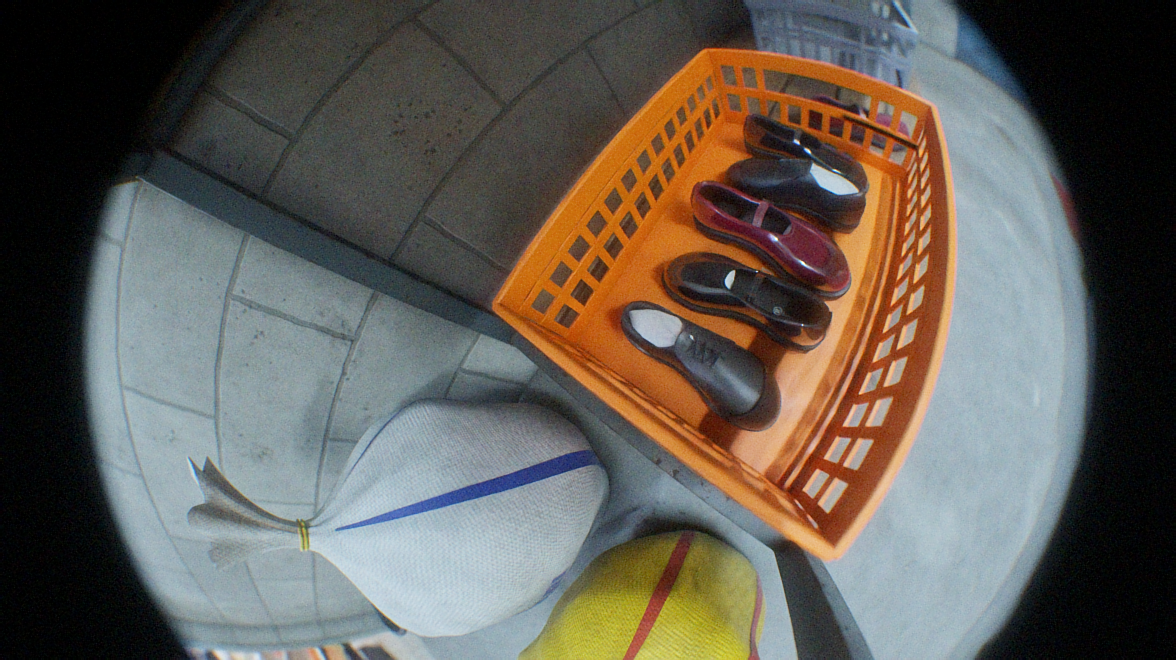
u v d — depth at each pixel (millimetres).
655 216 377
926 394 87
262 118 92
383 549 196
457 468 270
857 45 150
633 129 261
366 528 199
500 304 267
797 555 183
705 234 336
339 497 214
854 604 218
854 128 232
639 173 309
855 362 221
